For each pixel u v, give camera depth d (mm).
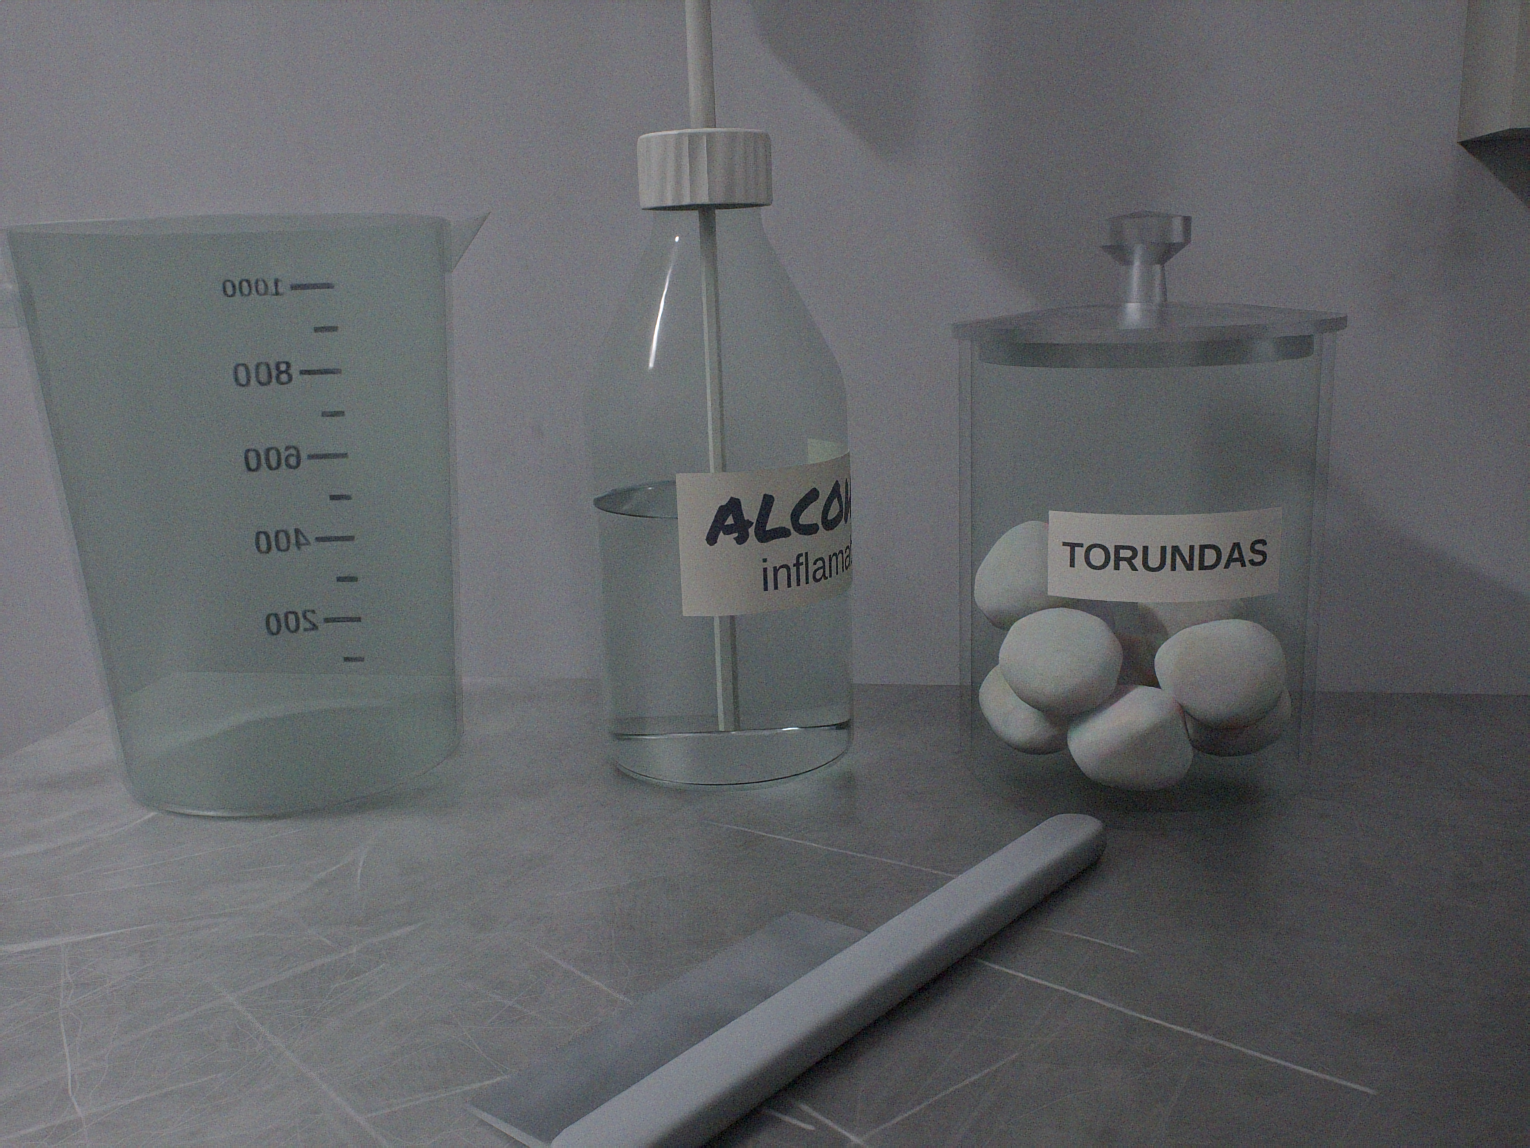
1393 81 388
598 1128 203
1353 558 420
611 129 429
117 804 362
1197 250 407
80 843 338
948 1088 224
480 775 374
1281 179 399
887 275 425
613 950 274
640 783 364
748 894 297
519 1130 209
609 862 315
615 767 376
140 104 454
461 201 443
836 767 370
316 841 333
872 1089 225
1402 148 391
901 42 408
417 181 444
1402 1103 216
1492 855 302
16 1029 253
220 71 447
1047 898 290
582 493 459
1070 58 401
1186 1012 244
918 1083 226
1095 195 409
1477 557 414
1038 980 257
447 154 440
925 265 422
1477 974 253
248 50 443
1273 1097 219
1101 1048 234
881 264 424
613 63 424
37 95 460
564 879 307
